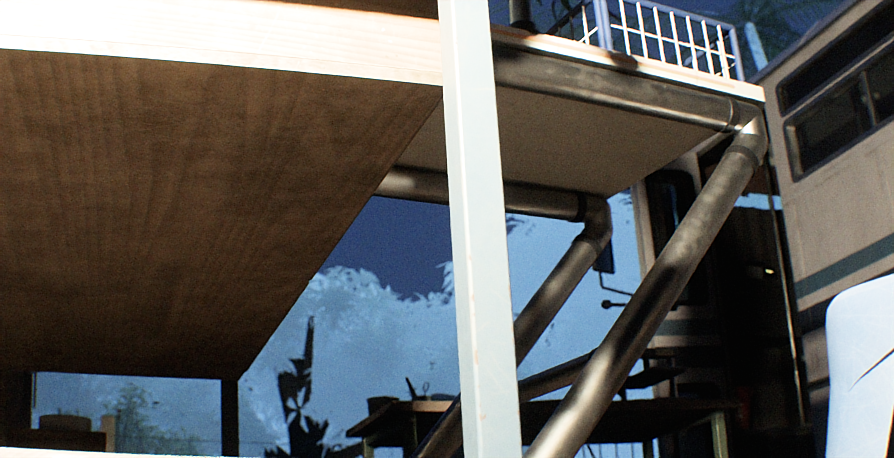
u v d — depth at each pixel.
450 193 0.779
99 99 0.857
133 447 8.892
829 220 4.519
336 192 1.093
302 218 1.160
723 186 1.471
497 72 1.355
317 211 1.142
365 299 16.387
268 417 16.752
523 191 1.832
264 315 1.537
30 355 1.727
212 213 1.129
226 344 1.697
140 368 1.847
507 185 1.825
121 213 1.112
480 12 0.810
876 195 4.218
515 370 0.719
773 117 4.968
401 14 0.889
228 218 1.147
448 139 0.791
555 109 1.572
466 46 0.795
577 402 1.244
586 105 1.564
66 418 2.222
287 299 1.462
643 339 1.314
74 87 0.833
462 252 0.746
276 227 1.183
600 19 1.500
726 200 1.462
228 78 0.841
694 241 1.407
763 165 5.999
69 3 0.791
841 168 4.446
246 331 1.622
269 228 1.184
